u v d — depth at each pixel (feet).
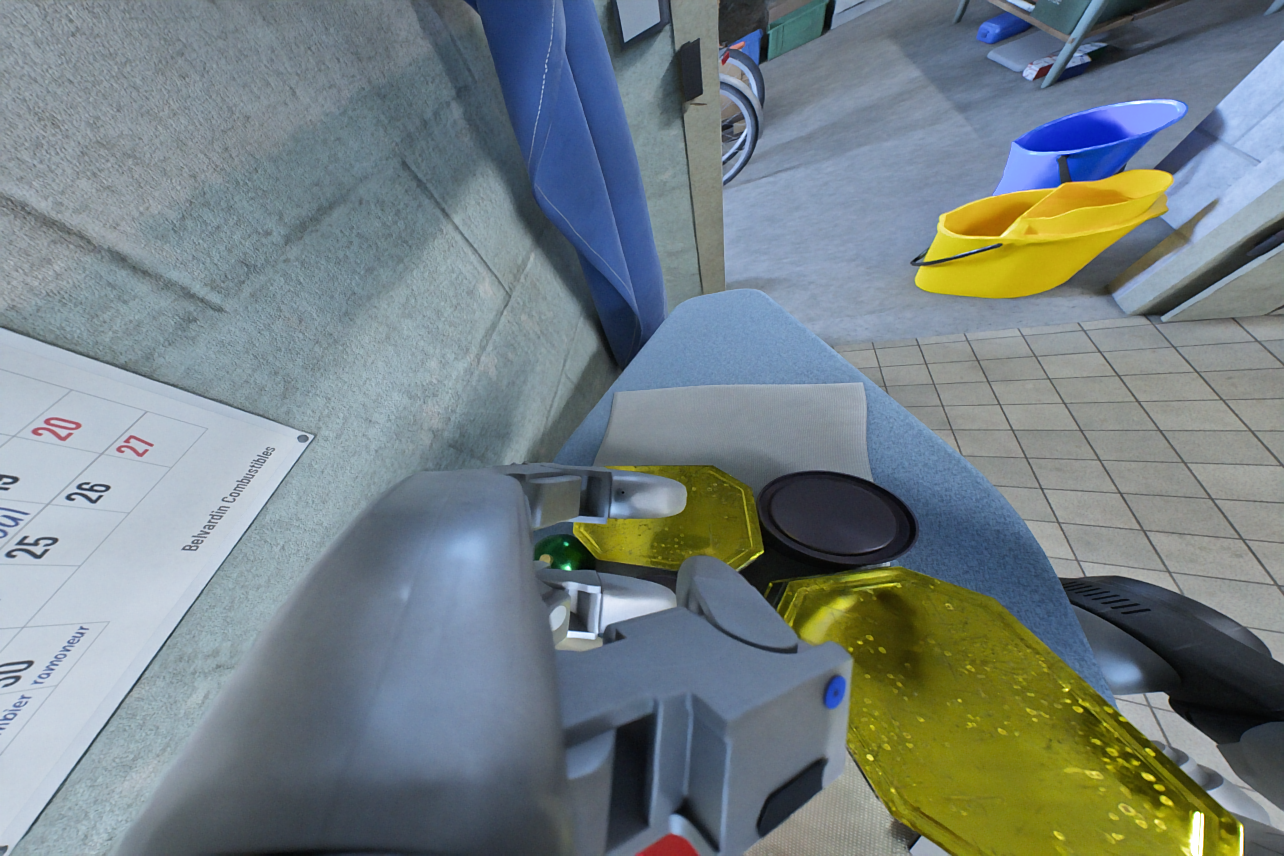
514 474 0.352
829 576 0.576
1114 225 2.588
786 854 0.581
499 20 0.925
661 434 1.161
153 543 0.554
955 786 0.413
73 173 0.504
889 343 3.588
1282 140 2.448
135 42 0.557
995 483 2.622
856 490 0.692
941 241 3.294
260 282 0.700
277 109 0.730
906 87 6.029
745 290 1.379
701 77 1.900
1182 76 3.859
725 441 1.047
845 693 0.183
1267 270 2.222
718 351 1.263
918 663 0.482
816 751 0.171
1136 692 0.839
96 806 0.518
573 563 0.874
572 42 1.071
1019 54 5.121
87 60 0.515
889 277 4.032
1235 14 4.013
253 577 0.683
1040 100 4.553
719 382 1.184
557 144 1.229
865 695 0.484
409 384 1.011
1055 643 0.586
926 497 0.769
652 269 1.860
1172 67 3.978
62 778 0.479
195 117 0.619
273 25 0.724
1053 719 0.414
